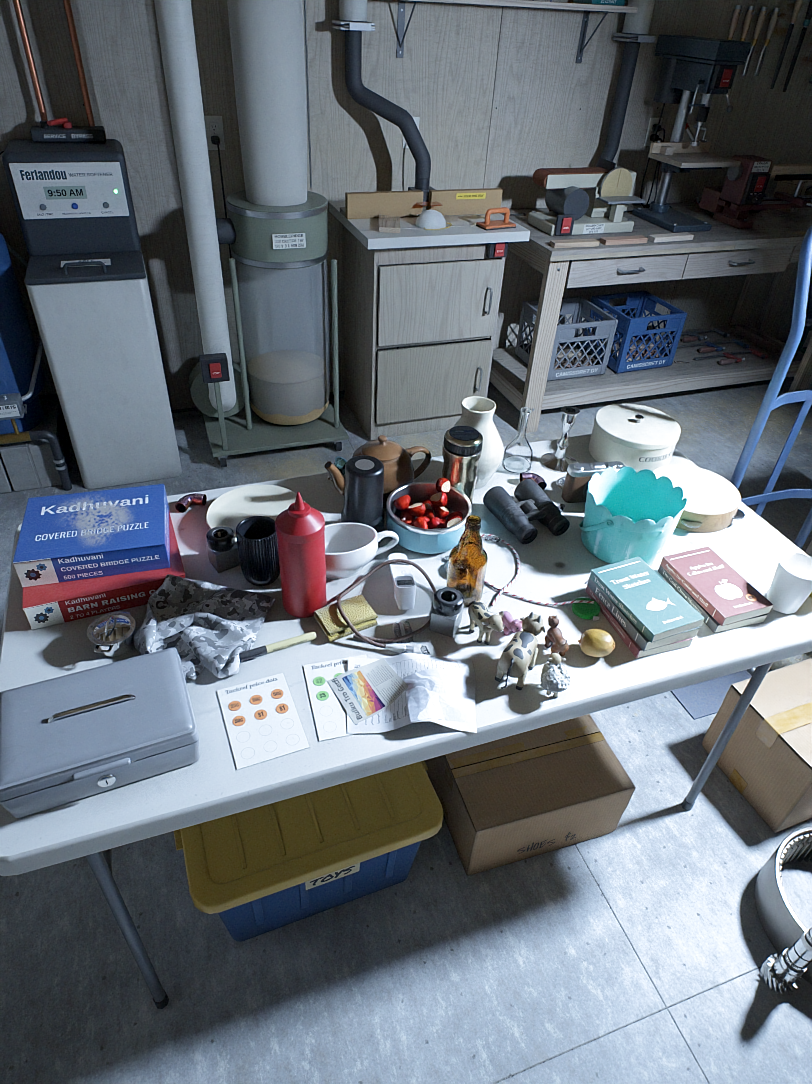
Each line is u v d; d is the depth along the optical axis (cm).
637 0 276.4
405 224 268.9
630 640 118.3
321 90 268.1
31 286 226.2
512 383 328.3
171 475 284.0
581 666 115.6
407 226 266.7
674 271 301.1
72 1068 130.0
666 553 140.5
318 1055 133.3
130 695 95.7
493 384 350.7
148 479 281.6
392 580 130.2
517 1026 138.6
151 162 263.7
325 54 261.5
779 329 424.1
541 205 325.7
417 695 105.0
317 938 149.7
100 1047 132.7
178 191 272.5
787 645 122.1
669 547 142.1
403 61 271.4
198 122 219.8
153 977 129.8
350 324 311.6
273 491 146.6
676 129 299.1
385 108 262.9
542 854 166.7
